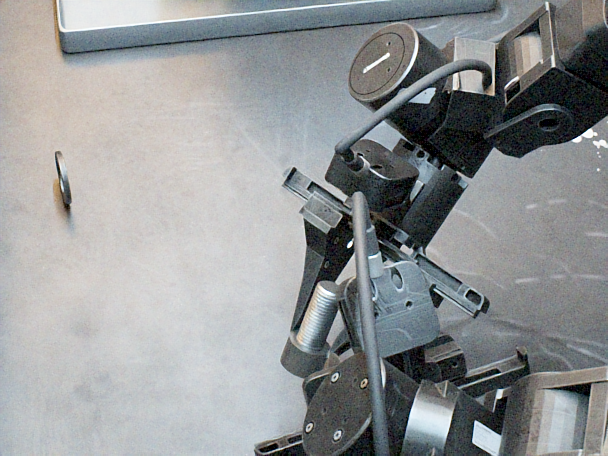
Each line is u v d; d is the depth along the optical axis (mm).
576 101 984
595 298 1182
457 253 1209
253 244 1213
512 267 1201
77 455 1088
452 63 937
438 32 1372
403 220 1025
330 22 1368
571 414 735
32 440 1096
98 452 1090
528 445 730
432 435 749
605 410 718
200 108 1309
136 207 1237
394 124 1018
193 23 1343
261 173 1262
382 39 1025
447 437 756
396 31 1019
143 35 1345
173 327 1161
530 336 1158
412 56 991
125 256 1205
